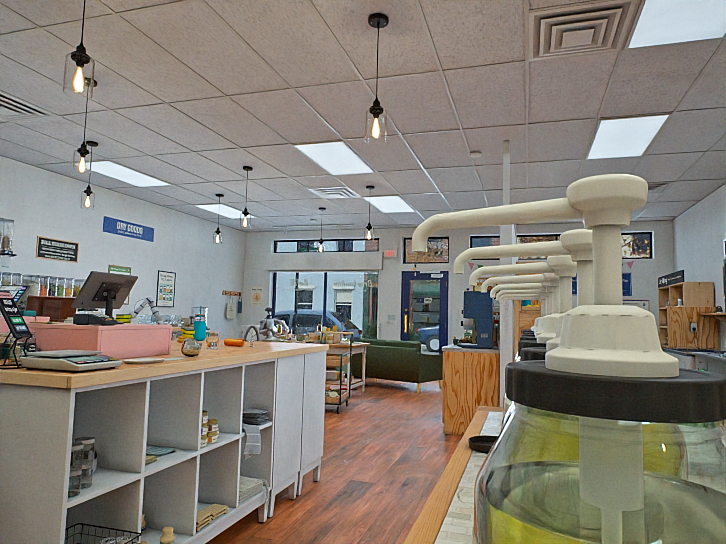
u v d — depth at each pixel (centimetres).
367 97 433.0
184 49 361.2
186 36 344.1
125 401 206.9
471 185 709.3
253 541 274.0
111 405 208.7
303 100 440.3
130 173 685.8
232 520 264.6
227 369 276.3
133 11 315.5
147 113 480.1
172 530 221.5
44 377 172.3
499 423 139.1
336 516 310.9
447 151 567.9
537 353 45.0
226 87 420.4
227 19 322.7
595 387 25.0
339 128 506.3
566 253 48.3
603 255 30.0
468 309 546.9
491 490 27.8
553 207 31.4
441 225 34.7
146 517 240.8
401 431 546.7
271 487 302.9
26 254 654.8
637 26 316.9
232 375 275.0
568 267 64.2
